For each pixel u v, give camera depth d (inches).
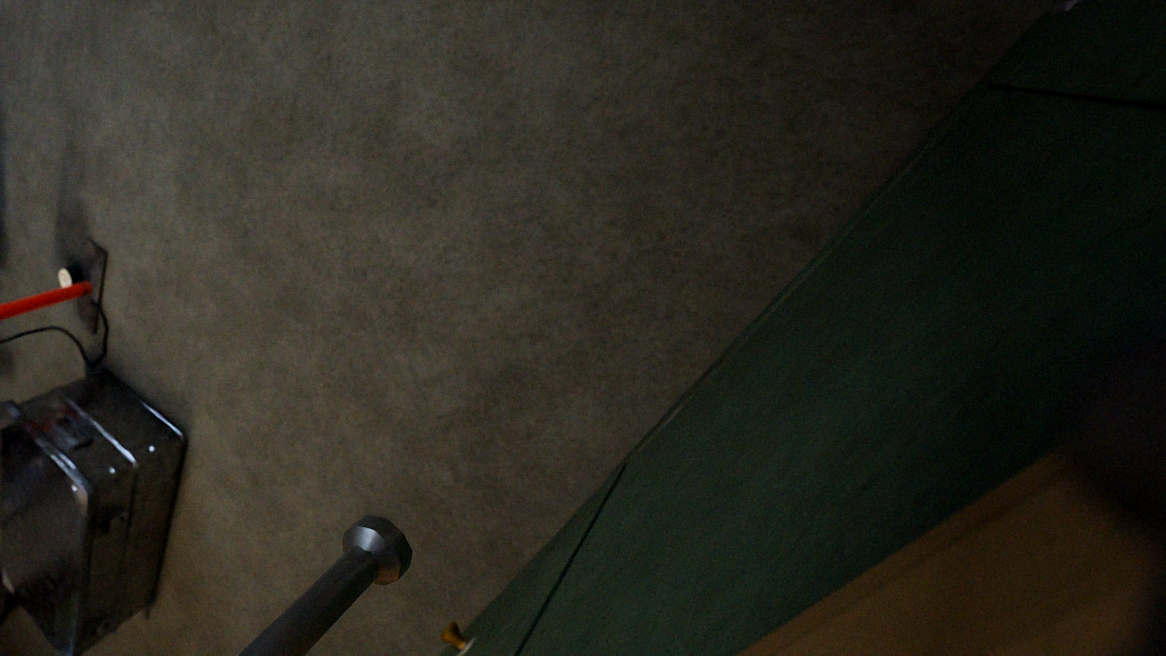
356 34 39.20
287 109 44.49
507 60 33.64
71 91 61.73
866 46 24.56
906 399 8.95
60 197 68.90
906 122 24.42
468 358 40.41
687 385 32.26
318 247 46.20
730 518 11.85
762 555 9.45
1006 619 3.35
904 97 24.26
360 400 47.71
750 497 11.71
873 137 25.15
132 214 60.73
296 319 49.84
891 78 24.35
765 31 26.41
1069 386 6.08
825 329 15.61
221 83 48.03
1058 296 7.39
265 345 53.19
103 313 69.79
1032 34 18.31
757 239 28.59
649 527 16.98
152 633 85.34
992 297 8.86
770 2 26.05
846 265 18.76
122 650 94.37
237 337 55.38
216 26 46.73
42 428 62.91
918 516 6.72
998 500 4.05
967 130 17.49
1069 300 7.13
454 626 35.82
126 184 59.99
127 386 70.62
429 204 39.15
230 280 53.84
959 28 22.86
